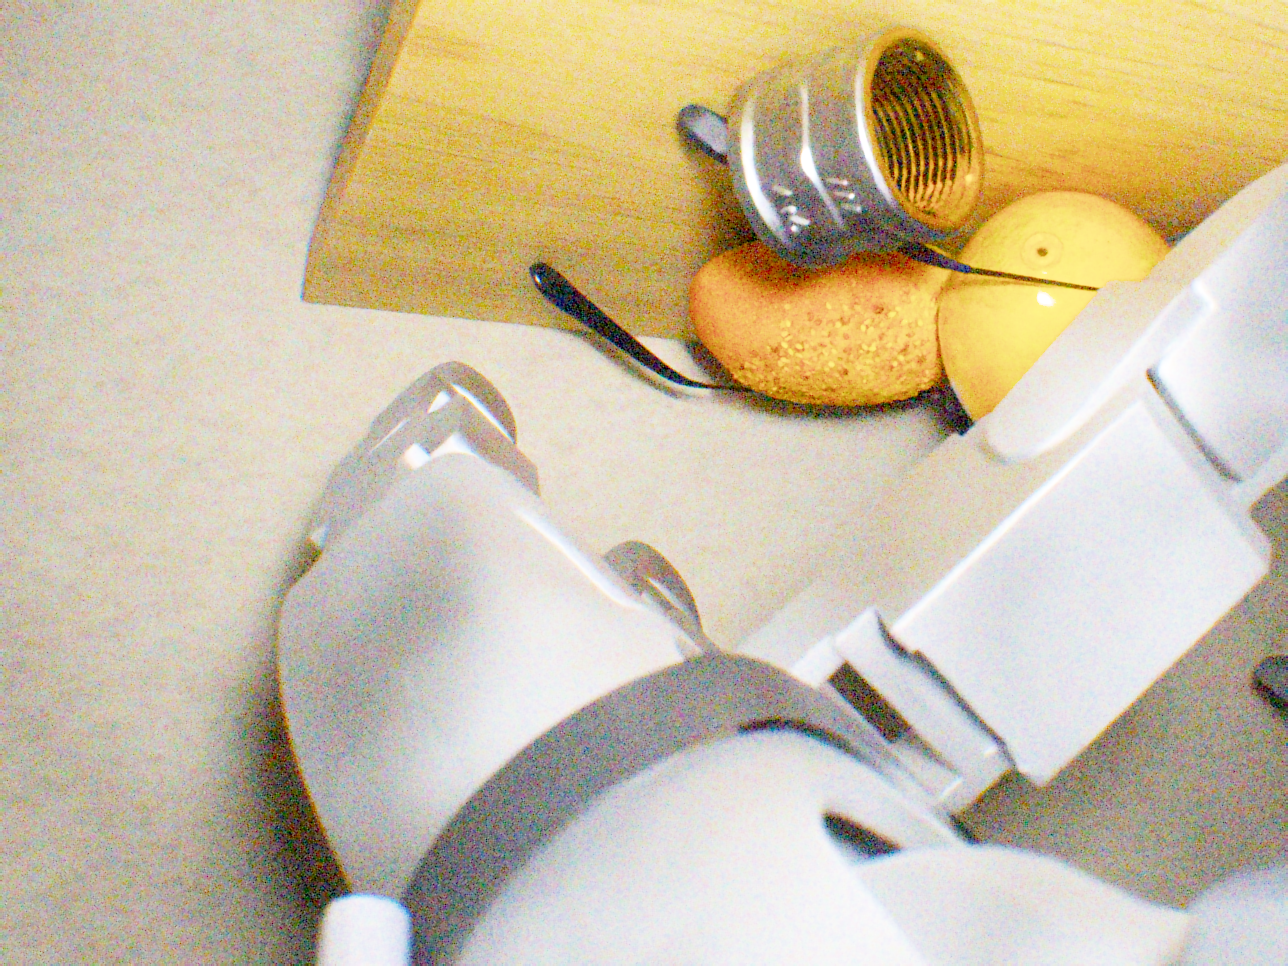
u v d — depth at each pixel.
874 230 0.170
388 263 0.299
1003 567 0.113
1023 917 0.064
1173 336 0.125
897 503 0.129
